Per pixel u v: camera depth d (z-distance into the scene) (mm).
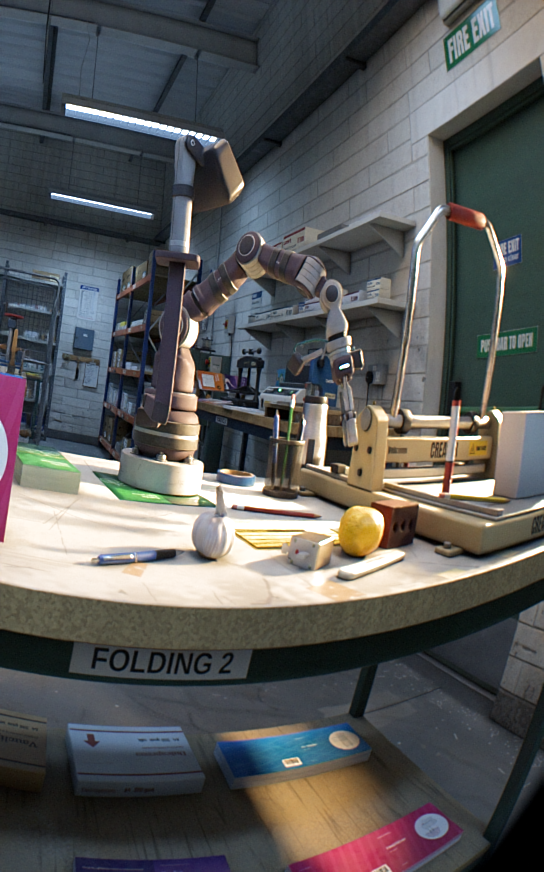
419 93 2205
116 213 8588
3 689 1551
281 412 2350
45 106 7516
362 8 2848
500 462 576
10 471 553
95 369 8157
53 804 781
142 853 637
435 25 2048
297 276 820
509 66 1467
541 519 417
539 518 418
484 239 1751
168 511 780
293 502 891
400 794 580
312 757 803
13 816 737
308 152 3588
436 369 1925
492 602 403
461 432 1712
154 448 941
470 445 754
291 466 947
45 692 1566
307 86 3678
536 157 1402
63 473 822
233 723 1362
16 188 8728
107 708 1492
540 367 1254
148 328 5842
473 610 406
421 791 552
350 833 539
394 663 1517
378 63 2646
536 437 516
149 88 6686
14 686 1580
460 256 1931
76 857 620
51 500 758
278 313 3346
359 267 2712
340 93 3135
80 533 619
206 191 749
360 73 2868
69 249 8525
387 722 1128
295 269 829
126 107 4768
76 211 8625
